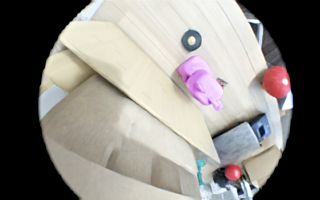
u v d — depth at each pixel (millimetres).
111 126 101
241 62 301
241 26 246
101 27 182
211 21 245
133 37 269
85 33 133
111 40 183
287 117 1377
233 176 566
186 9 233
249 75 323
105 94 126
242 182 763
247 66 307
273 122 444
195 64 261
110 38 184
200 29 257
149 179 98
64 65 149
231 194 793
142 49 286
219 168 677
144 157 110
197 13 237
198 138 225
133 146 107
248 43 269
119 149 93
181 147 179
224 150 489
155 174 105
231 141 450
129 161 93
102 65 126
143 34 265
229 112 409
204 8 229
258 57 289
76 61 173
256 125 415
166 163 127
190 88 213
